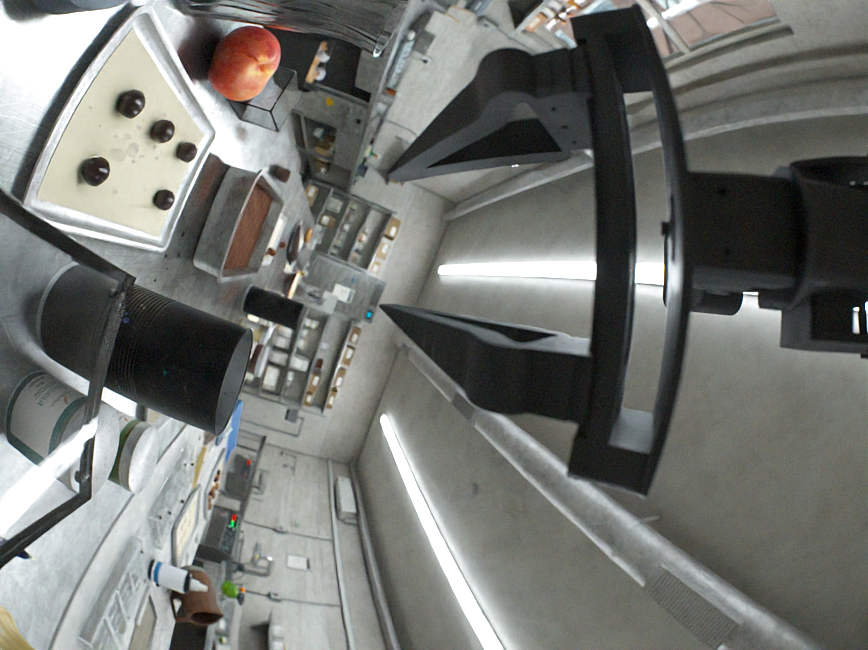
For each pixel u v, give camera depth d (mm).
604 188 71
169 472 544
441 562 2325
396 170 126
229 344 211
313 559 3185
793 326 55
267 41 224
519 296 2907
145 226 268
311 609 2410
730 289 79
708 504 906
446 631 1915
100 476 160
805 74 499
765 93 854
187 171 313
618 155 65
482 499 2337
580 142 97
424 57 2129
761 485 718
